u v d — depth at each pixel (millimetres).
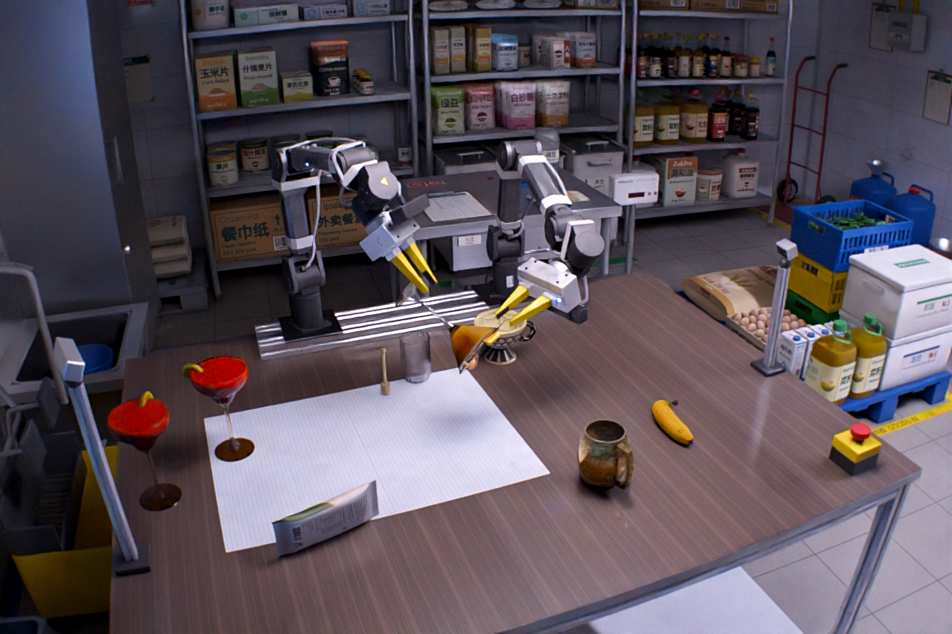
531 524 1217
